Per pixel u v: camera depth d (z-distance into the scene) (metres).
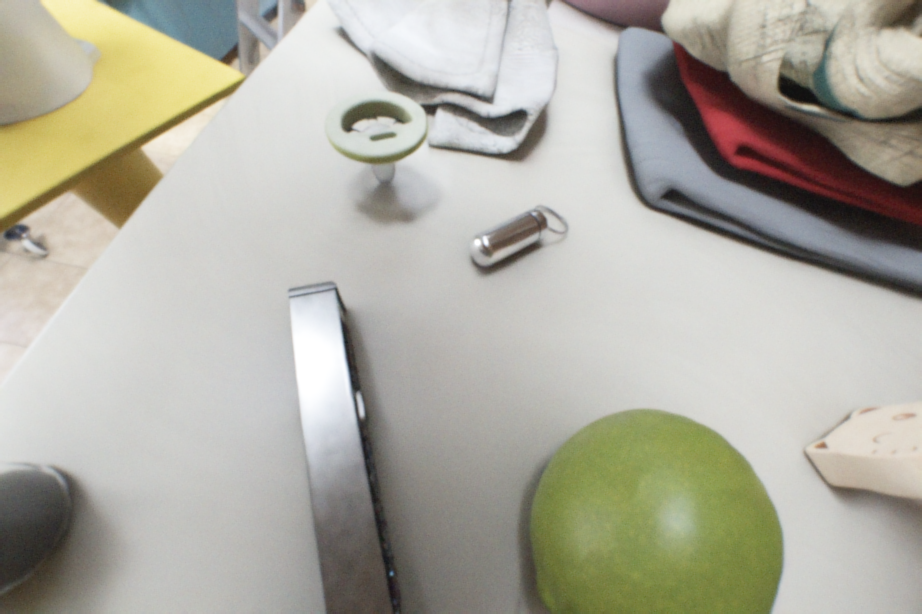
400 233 0.155
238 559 0.093
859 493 0.132
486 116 0.181
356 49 0.222
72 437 0.100
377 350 0.129
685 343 0.153
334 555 0.081
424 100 0.192
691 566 0.058
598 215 0.182
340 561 0.080
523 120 0.187
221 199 0.149
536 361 0.137
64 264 0.985
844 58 0.136
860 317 0.181
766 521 0.063
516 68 0.198
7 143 0.270
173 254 0.133
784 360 0.158
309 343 0.104
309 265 0.141
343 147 0.126
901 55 0.124
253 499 0.101
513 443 0.121
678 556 0.059
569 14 0.393
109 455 0.099
